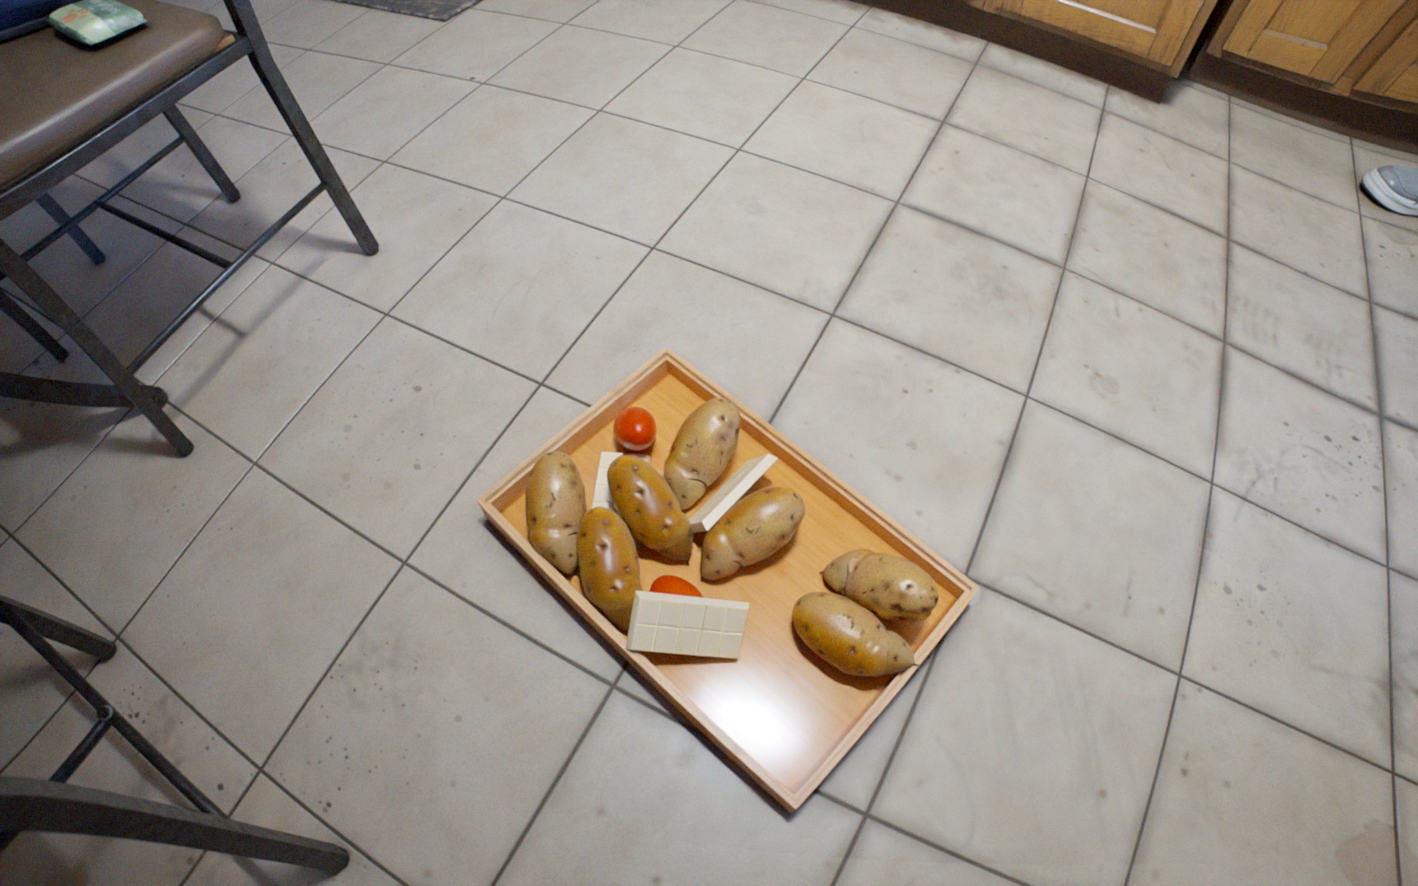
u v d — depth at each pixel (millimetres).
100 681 770
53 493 915
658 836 705
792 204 1191
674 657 790
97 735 575
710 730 715
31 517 891
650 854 695
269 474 930
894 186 1221
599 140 1293
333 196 1016
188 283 1135
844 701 762
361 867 678
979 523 886
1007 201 1209
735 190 1210
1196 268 1138
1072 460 932
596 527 789
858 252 1131
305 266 1140
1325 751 715
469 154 1284
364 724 759
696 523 825
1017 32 1479
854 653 732
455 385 1000
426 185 1239
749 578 837
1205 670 776
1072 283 1105
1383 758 708
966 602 781
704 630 764
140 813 425
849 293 1084
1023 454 937
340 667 793
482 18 1597
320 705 768
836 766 740
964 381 999
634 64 1443
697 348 1029
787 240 1144
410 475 926
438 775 733
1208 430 957
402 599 838
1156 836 681
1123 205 1219
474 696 780
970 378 1002
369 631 817
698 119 1325
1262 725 736
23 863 662
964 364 1015
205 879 660
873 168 1247
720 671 781
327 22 1652
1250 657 781
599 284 1096
